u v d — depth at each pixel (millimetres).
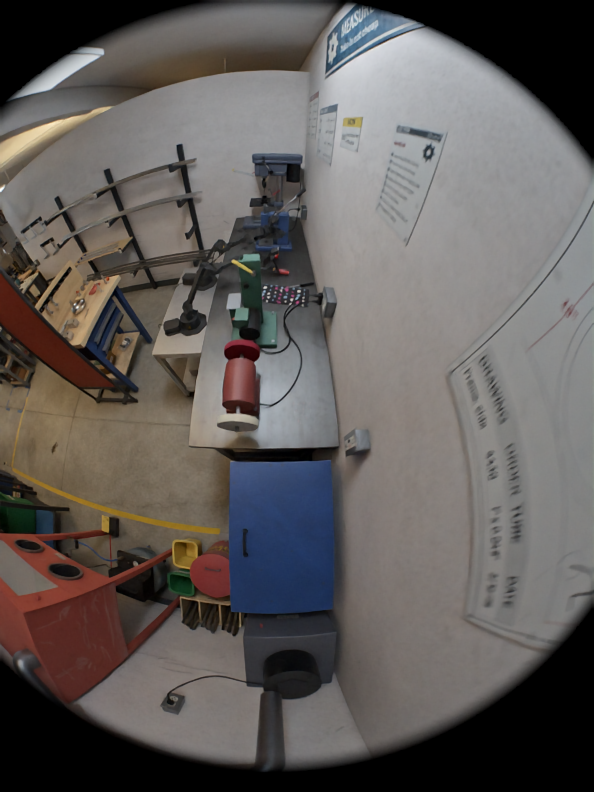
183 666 412
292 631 528
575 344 72
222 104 769
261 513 748
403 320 432
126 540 1314
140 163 1131
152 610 886
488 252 172
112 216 1463
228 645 672
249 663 409
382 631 295
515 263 133
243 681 340
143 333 2011
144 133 859
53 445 1623
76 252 1809
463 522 216
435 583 220
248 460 1683
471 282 220
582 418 63
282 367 1061
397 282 435
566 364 86
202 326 1375
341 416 916
